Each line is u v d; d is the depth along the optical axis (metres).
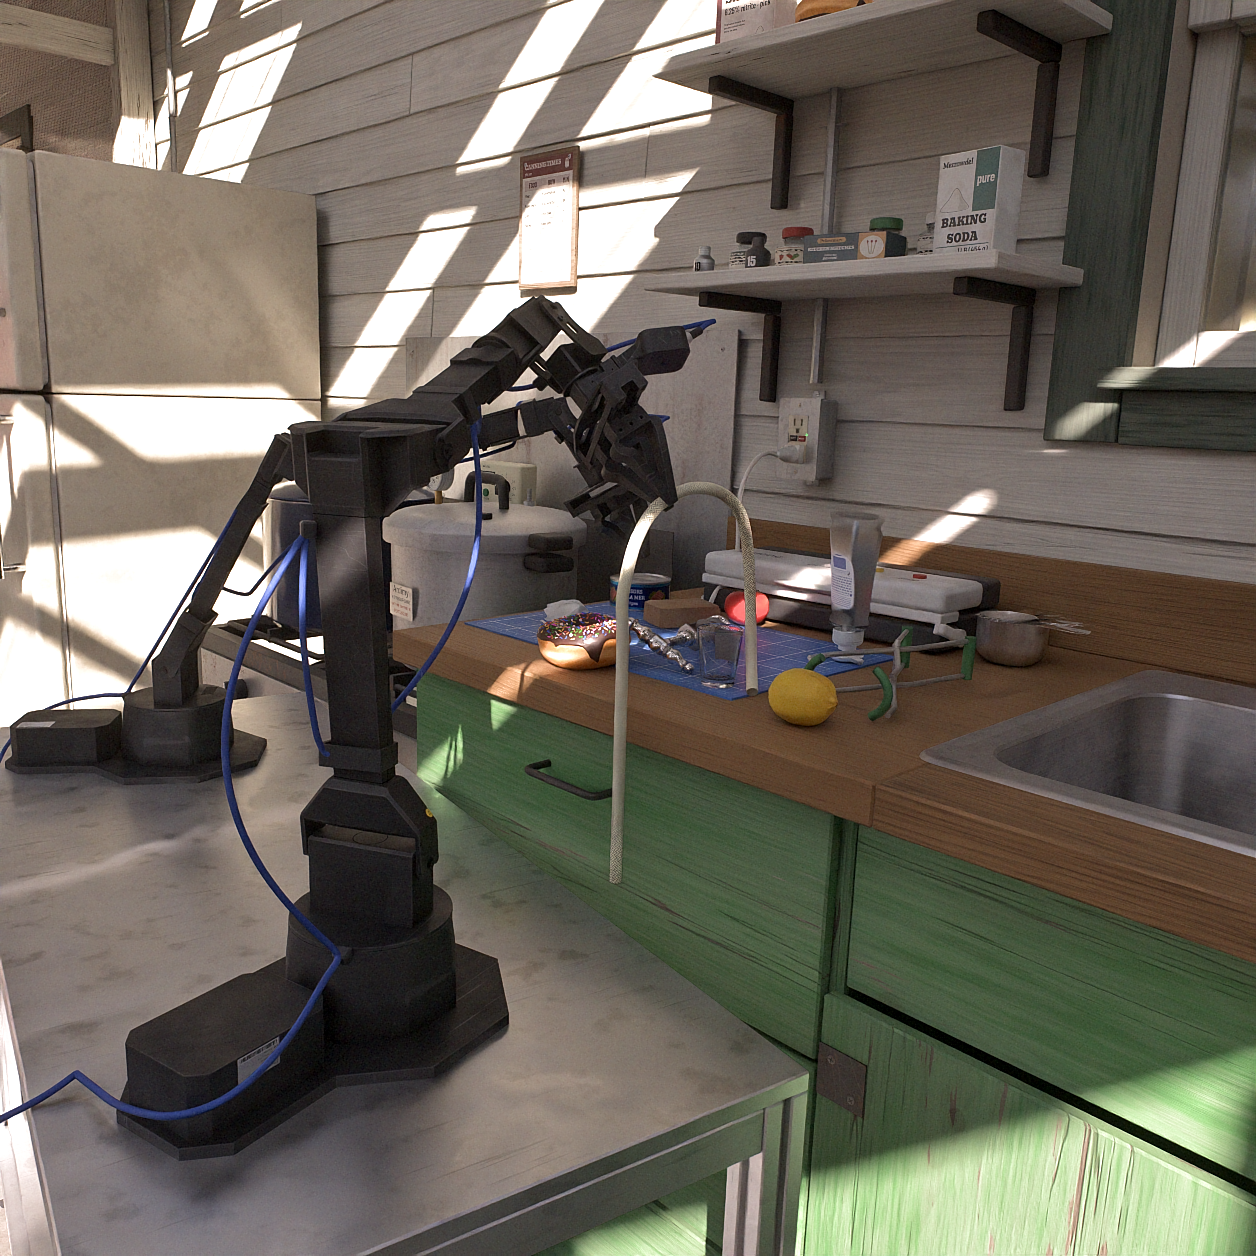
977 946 0.868
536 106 2.011
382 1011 0.800
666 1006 0.878
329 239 2.574
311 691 0.789
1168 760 1.176
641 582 1.531
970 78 1.415
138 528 2.382
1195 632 1.270
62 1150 0.692
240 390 2.485
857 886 0.946
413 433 0.742
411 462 0.747
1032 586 1.406
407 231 2.343
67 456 2.259
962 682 1.201
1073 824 0.799
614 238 1.907
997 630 1.264
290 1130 0.717
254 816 1.235
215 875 1.084
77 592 2.319
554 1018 0.856
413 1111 0.740
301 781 1.349
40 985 0.878
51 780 1.324
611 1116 0.742
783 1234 0.819
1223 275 1.377
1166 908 0.716
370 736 0.796
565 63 1.938
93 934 0.961
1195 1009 0.752
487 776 1.293
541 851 1.234
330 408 2.673
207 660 2.074
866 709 1.082
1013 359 1.387
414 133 2.292
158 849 1.140
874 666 1.260
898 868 0.913
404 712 1.597
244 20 2.751
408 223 2.339
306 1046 0.752
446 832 1.209
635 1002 0.883
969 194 1.267
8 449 2.267
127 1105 0.703
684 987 0.908
